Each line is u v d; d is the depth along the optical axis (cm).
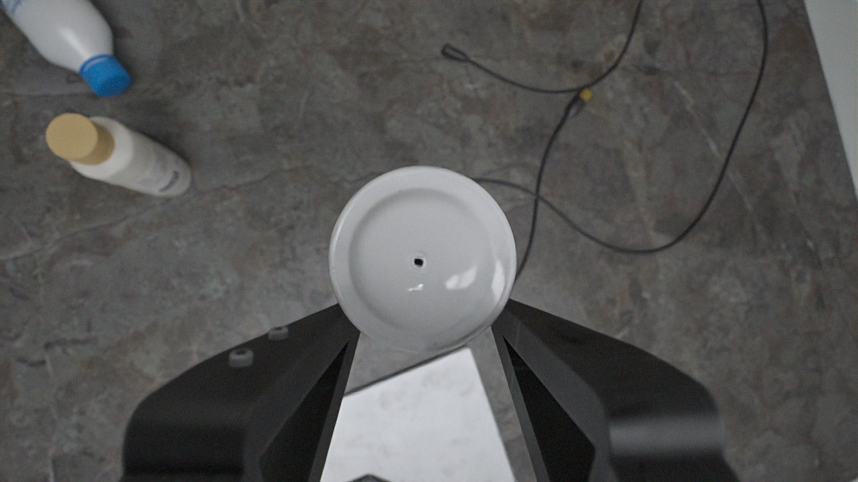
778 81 55.9
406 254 10.6
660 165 52.4
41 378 39.5
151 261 41.4
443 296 10.6
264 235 43.4
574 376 8.0
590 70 50.5
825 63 86.0
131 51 41.0
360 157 45.3
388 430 45.0
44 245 39.6
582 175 50.3
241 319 43.0
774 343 55.8
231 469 6.7
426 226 10.6
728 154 54.1
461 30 47.4
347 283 11.4
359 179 45.3
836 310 57.8
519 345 11.3
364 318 11.4
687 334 53.2
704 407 7.0
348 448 44.2
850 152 86.8
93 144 27.2
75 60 36.2
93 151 27.4
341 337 11.9
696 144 53.4
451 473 46.3
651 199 52.1
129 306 41.0
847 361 58.2
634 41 51.7
